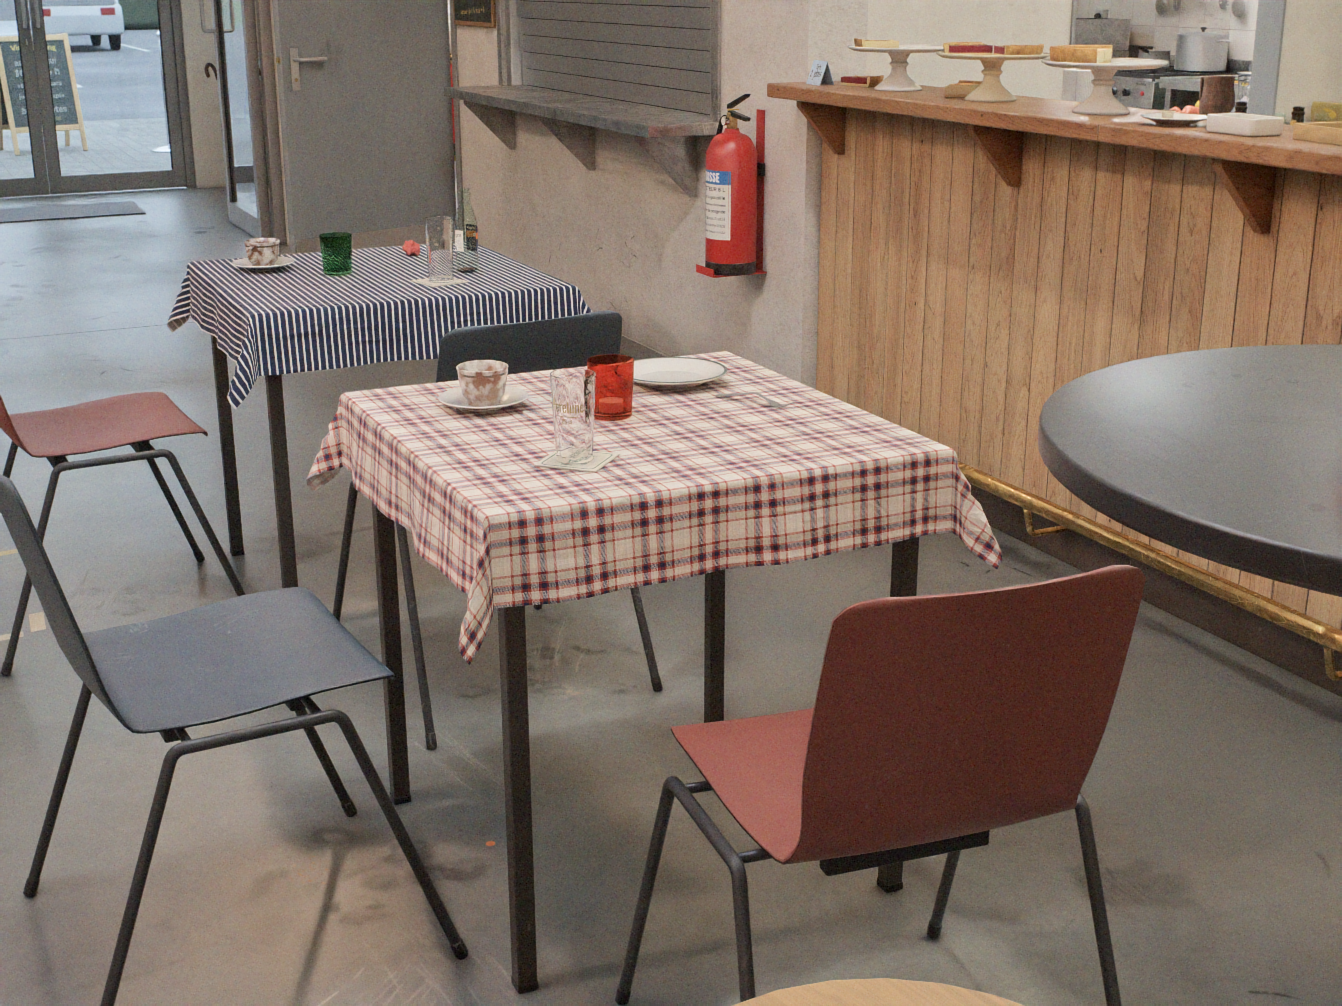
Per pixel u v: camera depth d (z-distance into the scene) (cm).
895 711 171.9
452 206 780.4
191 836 277.8
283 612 253.2
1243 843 275.2
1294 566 95.7
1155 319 364.3
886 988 107.9
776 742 210.6
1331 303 318.4
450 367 292.9
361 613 375.0
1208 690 334.2
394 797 288.0
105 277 791.7
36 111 1067.6
